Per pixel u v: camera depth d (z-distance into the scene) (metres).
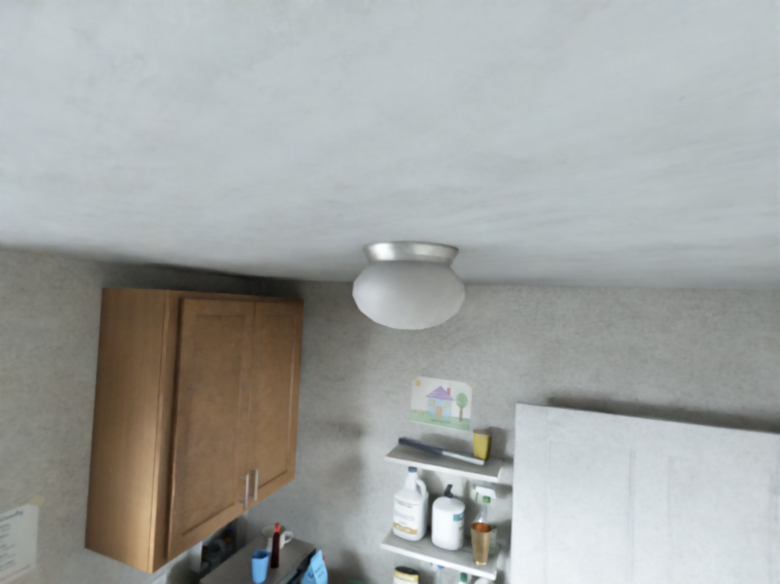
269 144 0.309
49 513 1.302
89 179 0.424
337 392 2.033
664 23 0.165
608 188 0.380
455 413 1.810
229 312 1.545
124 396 1.370
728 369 1.459
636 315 1.573
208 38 0.187
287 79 0.218
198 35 0.185
